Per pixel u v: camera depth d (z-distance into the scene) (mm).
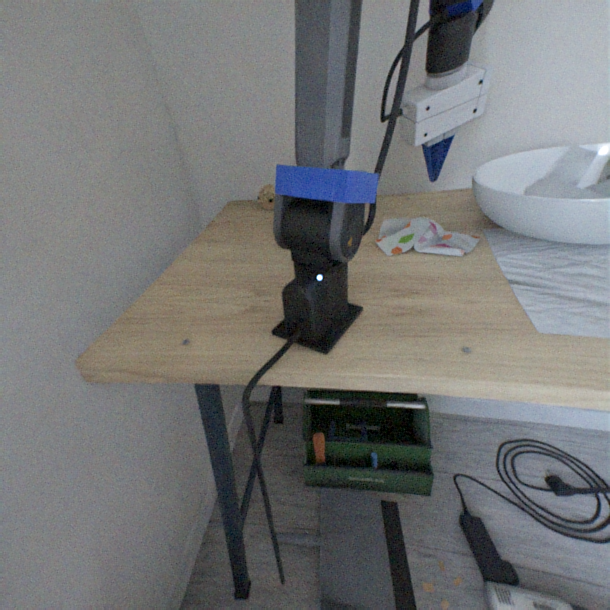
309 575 922
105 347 432
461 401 1219
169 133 817
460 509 1020
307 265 385
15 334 468
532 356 370
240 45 738
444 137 641
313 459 1068
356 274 534
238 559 796
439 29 534
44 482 521
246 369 380
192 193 914
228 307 484
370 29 702
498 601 827
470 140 781
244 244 660
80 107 576
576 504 1034
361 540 966
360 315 446
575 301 439
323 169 328
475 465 1115
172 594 862
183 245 862
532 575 916
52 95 532
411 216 710
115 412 640
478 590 893
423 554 943
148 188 729
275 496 1070
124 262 652
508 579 864
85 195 572
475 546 919
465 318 426
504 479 1075
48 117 523
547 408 1183
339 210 329
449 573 915
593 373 350
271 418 1291
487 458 1131
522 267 510
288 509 1039
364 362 375
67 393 542
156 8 730
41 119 512
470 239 591
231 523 715
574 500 1041
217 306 488
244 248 645
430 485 1016
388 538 965
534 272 498
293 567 937
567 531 985
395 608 867
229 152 849
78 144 566
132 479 700
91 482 601
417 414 1124
